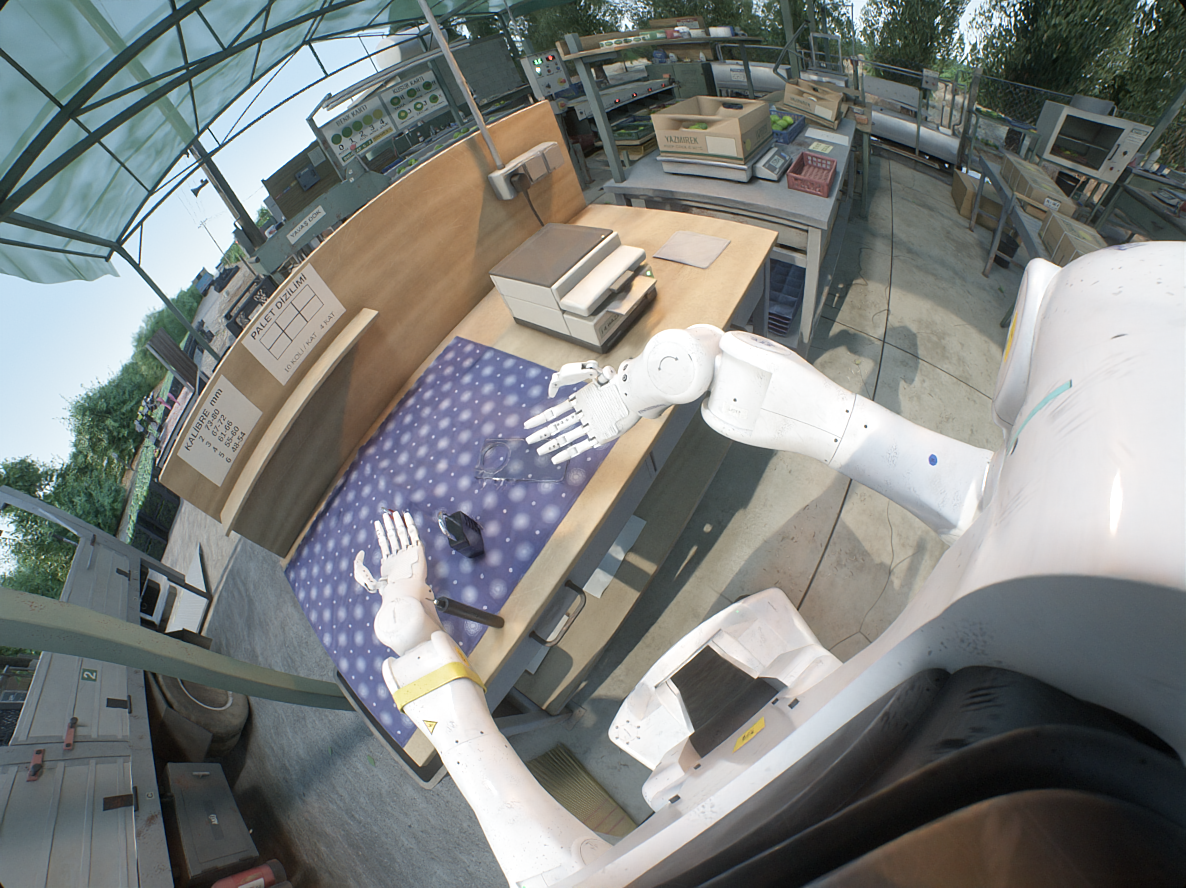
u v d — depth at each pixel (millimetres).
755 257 837
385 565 560
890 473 298
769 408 357
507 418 768
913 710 55
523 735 1126
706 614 1212
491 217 910
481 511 677
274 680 733
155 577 2441
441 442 785
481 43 4259
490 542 643
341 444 827
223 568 1990
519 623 562
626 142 2686
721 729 340
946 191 2109
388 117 1940
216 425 526
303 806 961
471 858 825
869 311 1628
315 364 692
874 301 1653
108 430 5698
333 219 1617
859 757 54
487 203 878
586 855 204
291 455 716
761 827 52
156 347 1746
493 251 970
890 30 2229
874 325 1582
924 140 2343
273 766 1103
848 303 1689
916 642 65
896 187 2224
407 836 892
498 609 580
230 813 573
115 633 285
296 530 775
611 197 2808
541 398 770
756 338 387
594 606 1132
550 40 5808
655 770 287
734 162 953
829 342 1604
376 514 740
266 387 613
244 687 611
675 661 885
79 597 582
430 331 925
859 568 1120
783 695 227
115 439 6538
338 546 726
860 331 1593
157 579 2395
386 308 796
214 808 532
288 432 694
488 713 362
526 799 260
